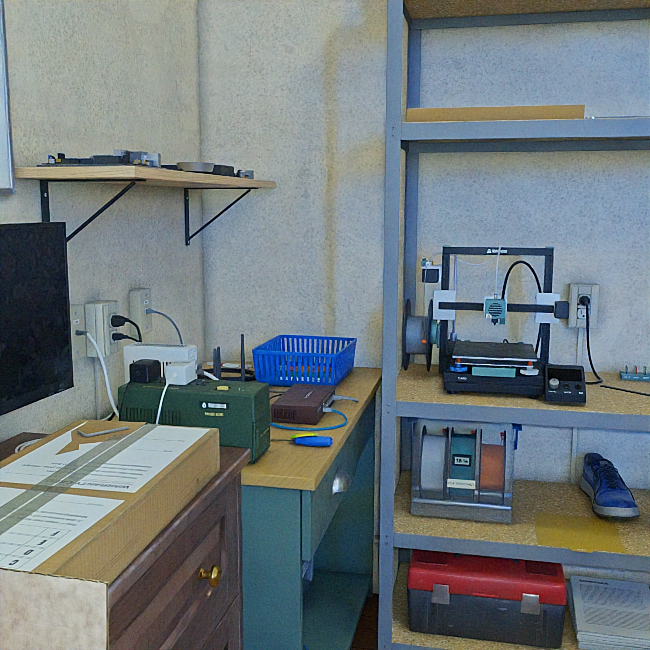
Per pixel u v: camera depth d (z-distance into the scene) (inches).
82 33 65.31
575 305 84.34
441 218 87.91
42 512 35.11
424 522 77.41
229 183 74.07
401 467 92.59
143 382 59.46
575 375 72.13
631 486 87.92
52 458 42.54
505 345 78.51
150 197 79.47
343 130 88.78
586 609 79.70
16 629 16.28
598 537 73.92
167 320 84.81
